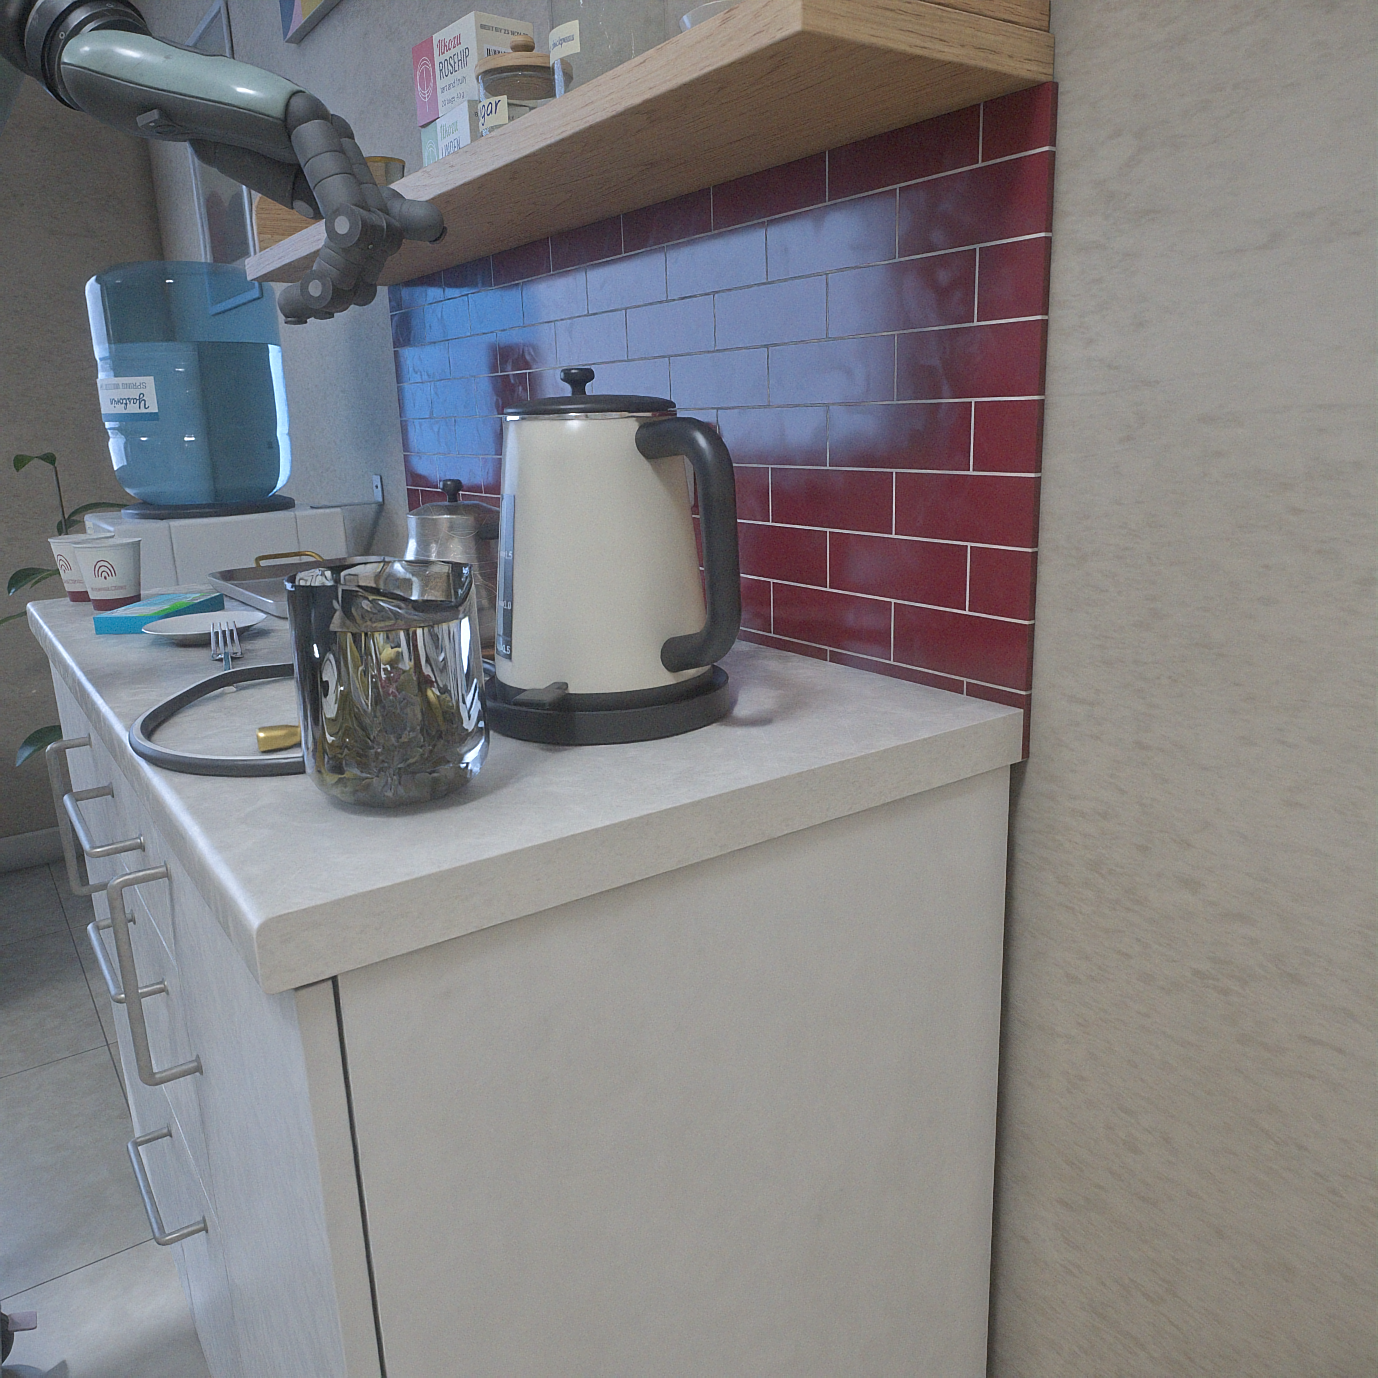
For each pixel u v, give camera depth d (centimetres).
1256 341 60.4
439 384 150.3
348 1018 52.2
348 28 157.7
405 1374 57.8
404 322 156.7
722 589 68.1
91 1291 145.9
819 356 87.9
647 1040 63.1
